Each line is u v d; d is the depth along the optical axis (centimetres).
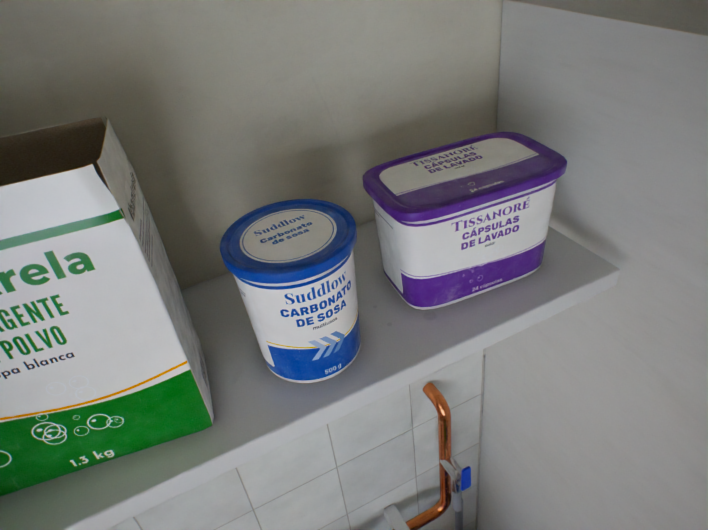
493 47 63.8
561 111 58.8
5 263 31.7
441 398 88.2
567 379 75.1
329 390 46.3
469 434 105.8
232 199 58.4
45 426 39.0
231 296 58.5
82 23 44.5
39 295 33.4
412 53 59.4
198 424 43.8
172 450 43.1
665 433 61.7
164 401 41.3
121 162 36.3
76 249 32.6
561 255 57.8
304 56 54.2
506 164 50.8
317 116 58.0
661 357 58.3
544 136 62.5
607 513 77.8
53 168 38.8
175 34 48.0
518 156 51.9
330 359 46.0
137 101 49.3
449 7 58.7
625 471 70.7
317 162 60.8
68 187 30.7
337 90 57.6
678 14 48.0
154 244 39.3
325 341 44.5
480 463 113.5
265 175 58.7
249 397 46.7
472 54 63.0
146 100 49.6
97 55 46.1
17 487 41.4
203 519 82.4
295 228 43.9
